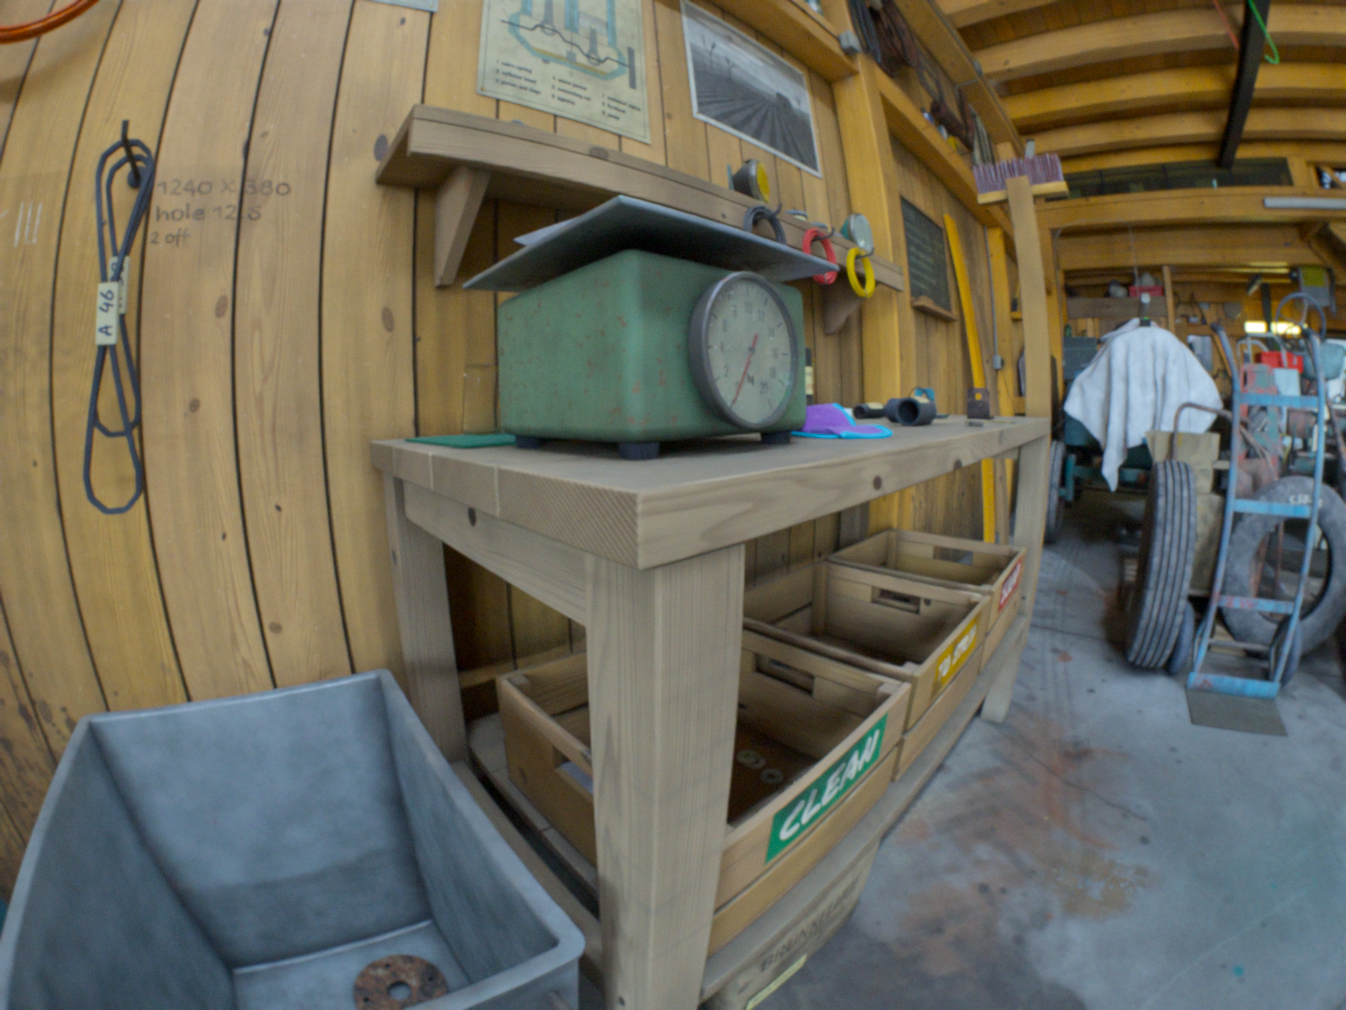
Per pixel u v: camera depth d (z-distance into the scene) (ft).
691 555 0.880
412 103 2.499
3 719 1.322
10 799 1.245
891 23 5.931
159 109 1.698
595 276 1.232
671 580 0.871
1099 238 14.312
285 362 2.285
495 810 2.186
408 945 1.973
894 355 5.093
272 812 1.776
